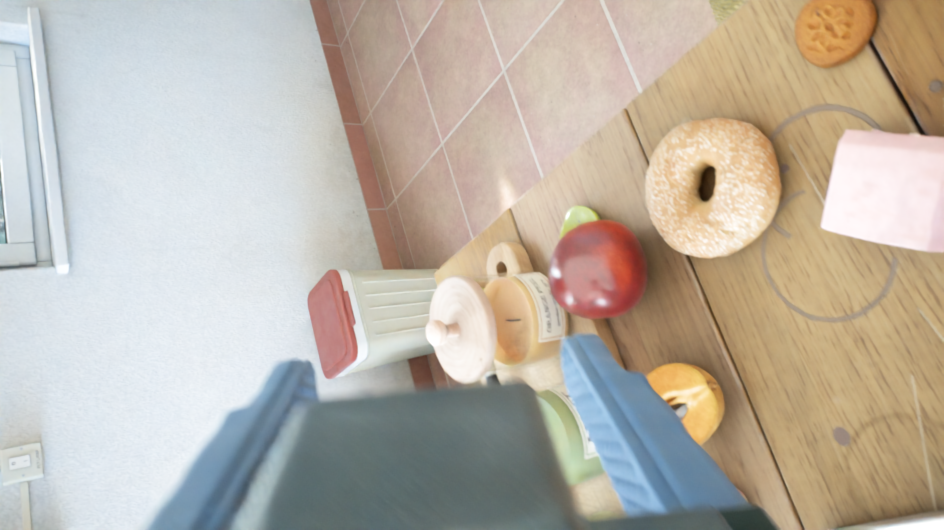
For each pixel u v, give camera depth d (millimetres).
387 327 1888
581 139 1578
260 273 2072
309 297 2026
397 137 2309
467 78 1942
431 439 73
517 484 63
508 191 1821
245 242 2090
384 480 65
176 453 1751
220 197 2111
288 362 193
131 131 2054
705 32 1287
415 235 2257
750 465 419
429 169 2151
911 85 330
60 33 2069
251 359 1949
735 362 423
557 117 1641
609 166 498
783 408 399
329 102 2488
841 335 367
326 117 2452
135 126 2067
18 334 1682
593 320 503
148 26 2236
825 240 371
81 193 1902
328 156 2384
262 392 174
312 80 2491
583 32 1550
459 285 491
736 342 421
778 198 384
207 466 137
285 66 2455
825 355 376
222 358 1909
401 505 61
